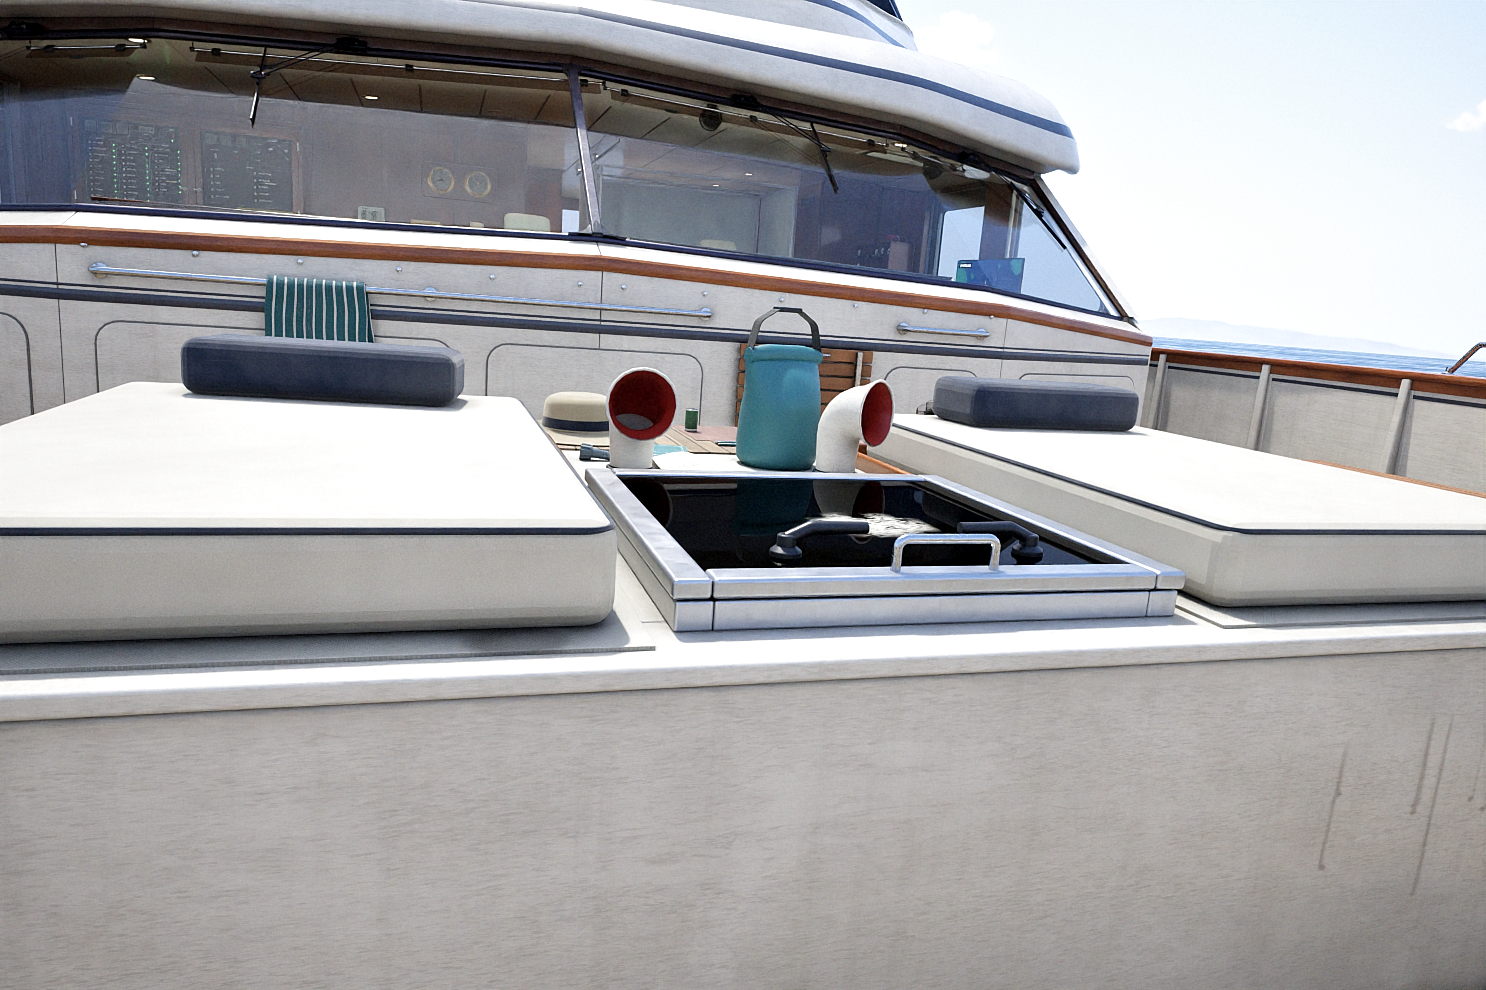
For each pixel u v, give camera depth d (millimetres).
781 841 1047
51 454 1106
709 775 1004
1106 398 2230
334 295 3246
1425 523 1362
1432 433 4198
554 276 3531
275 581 904
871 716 1048
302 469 1129
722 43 4502
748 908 1052
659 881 1012
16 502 885
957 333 3989
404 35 4211
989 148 5309
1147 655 1128
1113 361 4664
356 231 3425
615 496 1429
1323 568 1299
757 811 1030
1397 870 1362
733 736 1003
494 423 1628
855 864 1082
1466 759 1358
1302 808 1279
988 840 1132
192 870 867
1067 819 1161
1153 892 1229
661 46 4381
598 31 4284
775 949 1073
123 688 810
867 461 2158
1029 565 1205
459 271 3430
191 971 885
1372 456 4533
